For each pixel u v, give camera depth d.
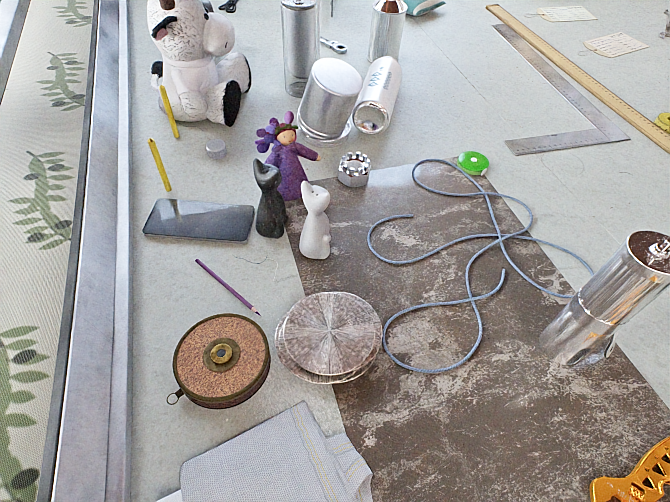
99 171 0.594
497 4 1.087
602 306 0.397
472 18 1.050
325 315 0.484
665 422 0.448
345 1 1.088
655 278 0.349
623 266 0.365
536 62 0.917
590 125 0.782
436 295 0.534
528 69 0.903
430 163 0.697
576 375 0.475
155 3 0.621
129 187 0.614
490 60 0.923
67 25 0.937
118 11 0.947
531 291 0.544
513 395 0.457
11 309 0.500
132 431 0.421
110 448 0.395
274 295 0.526
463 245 0.588
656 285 0.355
